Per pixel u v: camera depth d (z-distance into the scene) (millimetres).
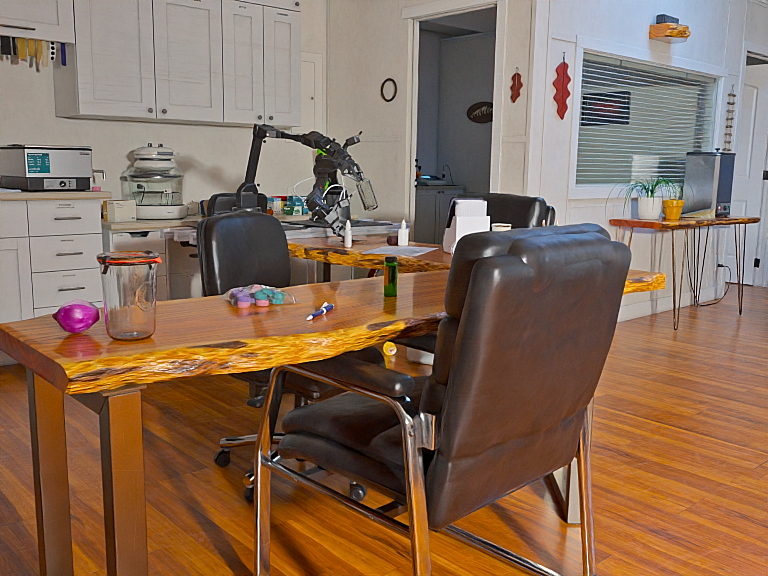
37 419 1517
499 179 4572
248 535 2194
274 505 2389
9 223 3786
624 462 2788
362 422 1692
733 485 2601
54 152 3927
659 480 2632
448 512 1463
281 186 5598
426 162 8514
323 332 1442
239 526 2247
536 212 3137
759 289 6910
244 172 5370
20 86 4306
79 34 4111
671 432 3114
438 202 8084
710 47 5703
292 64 5057
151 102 4436
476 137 8139
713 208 5405
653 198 4862
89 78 4178
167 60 4467
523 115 4400
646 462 2791
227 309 1647
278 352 1370
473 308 1328
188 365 1278
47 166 3913
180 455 2781
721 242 6300
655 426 3183
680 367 4139
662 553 2132
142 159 4476
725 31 5830
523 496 2485
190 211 5129
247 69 4843
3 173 4134
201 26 4590
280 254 2750
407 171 5209
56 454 1553
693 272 6029
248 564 2036
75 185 4033
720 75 5843
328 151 2879
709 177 5392
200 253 2526
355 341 1470
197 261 5217
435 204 8067
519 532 2240
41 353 1260
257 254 2661
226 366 1322
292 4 4992
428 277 2167
